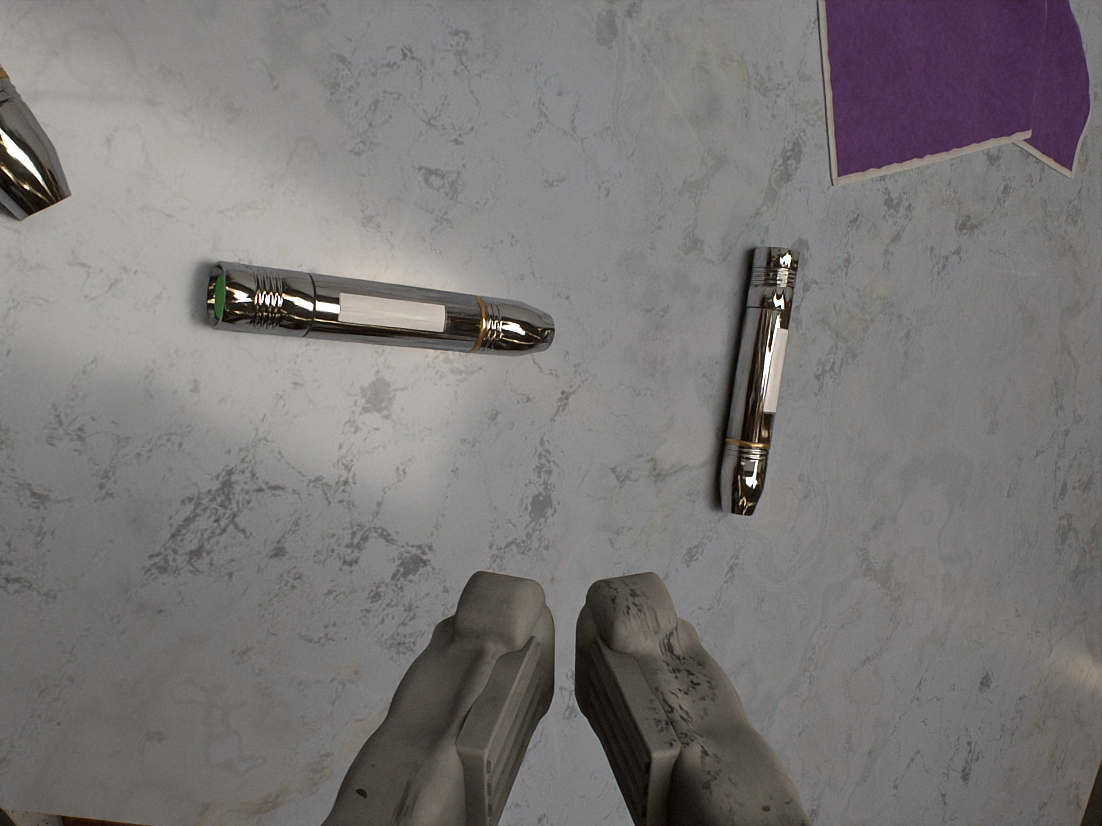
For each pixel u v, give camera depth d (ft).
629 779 0.509
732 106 1.493
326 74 1.103
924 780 2.128
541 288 1.324
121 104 0.980
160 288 1.027
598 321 1.393
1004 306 2.052
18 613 0.988
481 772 0.479
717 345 1.546
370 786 0.459
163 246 1.023
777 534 1.703
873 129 1.699
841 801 1.942
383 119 1.152
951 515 2.041
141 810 1.093
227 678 1.132
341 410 1.172
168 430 1.053
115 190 0.988
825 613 1.821
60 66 0.943
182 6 1.002
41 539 0.992
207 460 1.083
